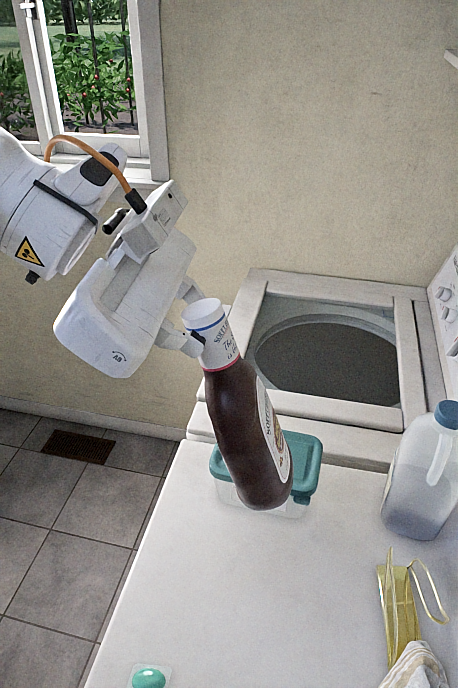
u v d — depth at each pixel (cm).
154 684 58.8
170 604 69.0
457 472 67.5
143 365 190.8
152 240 36.5
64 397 214.2
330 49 112.5
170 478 86.7
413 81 112.5
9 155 38.0
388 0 103.9
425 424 68.4
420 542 76.5
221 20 113.8
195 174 139.1
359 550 75.6
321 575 72.4
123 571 165.9
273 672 61.8
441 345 115.6
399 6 104.1
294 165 131.2
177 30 117.2
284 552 75.4
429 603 68.7
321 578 72.0
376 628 66.1
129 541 175.0
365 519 80.0
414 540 76.8
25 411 225.4
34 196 37.8
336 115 121.1
